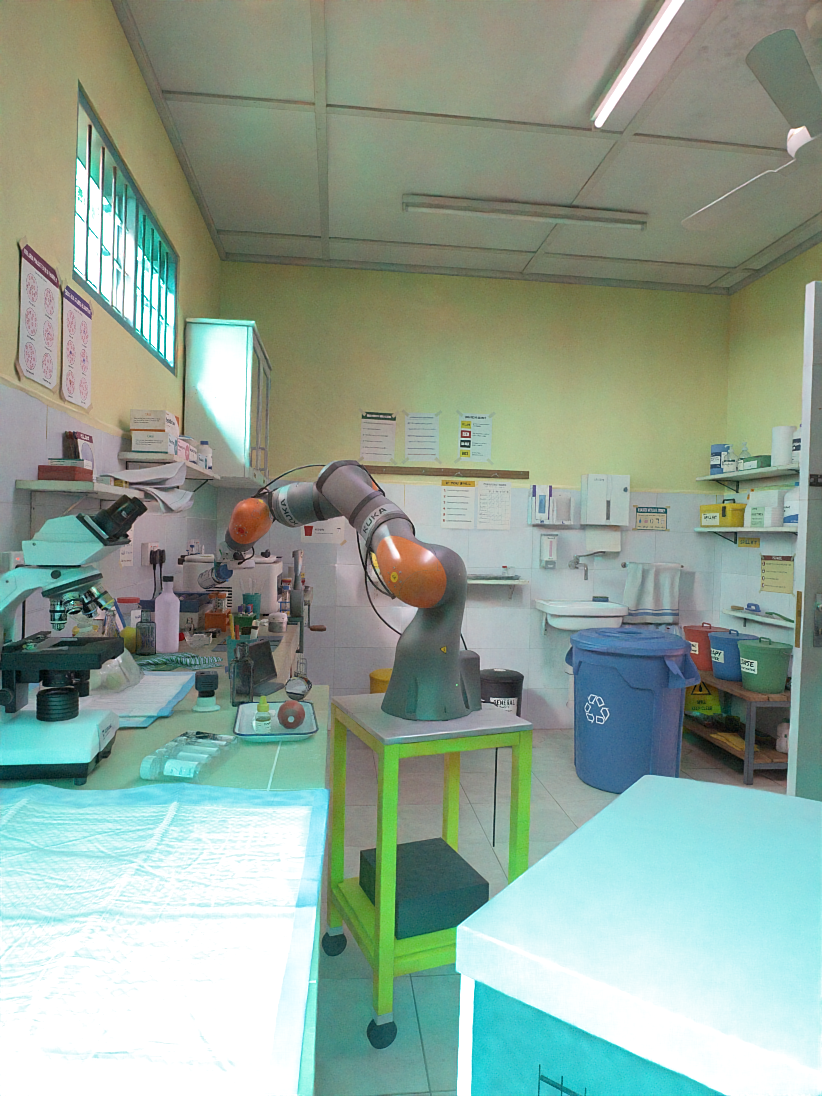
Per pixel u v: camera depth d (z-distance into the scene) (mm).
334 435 4220
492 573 4338
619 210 3433
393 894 1618
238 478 3318
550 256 4003
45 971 516
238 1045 454
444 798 2130
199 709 1293
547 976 607
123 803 852
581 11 2118
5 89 1442
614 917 682
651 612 4354
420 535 4282
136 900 620
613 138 2785
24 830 764
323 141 2865
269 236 3824
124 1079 420
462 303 4283
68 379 1825
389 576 1782
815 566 2174
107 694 1382
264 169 3126
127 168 2306
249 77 2478
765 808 970
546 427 4362
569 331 4362
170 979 516
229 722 1231
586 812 3079
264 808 849
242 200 3430
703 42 2216
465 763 3703
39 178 1623
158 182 2672
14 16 1464
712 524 4241
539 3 2091
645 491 4431
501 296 4307
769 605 3989
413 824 2910
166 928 583
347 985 1858
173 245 2942
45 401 1670
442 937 1719
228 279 4124
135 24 2208
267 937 577
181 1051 447
